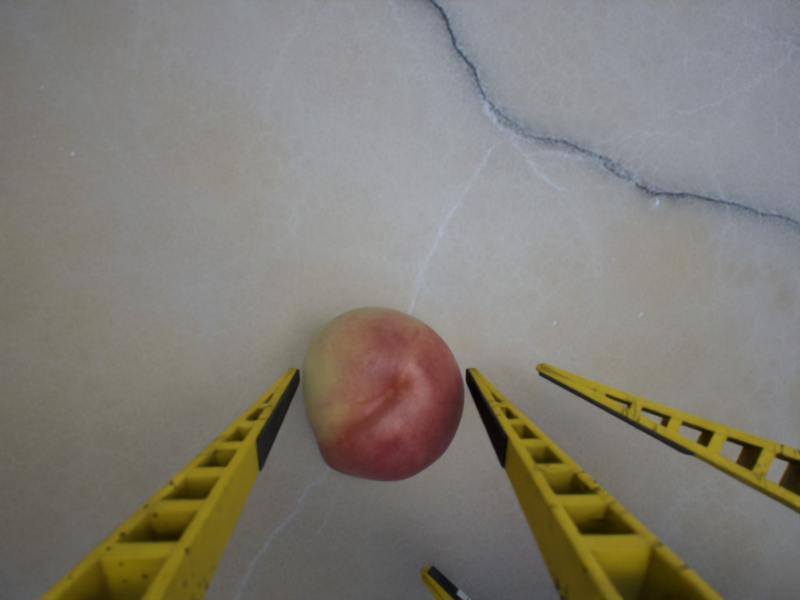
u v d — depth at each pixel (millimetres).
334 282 219
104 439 209
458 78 226
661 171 237
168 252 212
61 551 207
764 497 242
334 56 220
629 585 79
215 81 214
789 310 244
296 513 217
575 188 232
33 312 206
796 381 244
